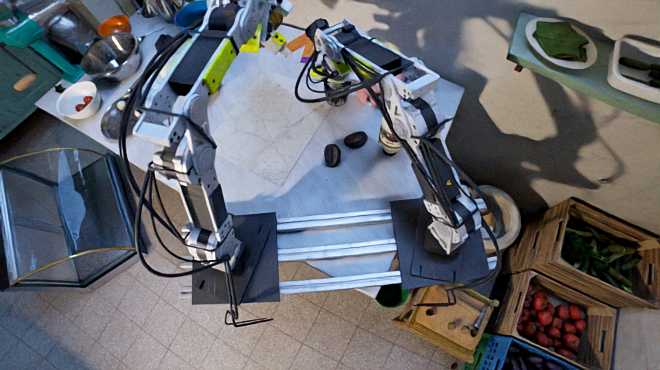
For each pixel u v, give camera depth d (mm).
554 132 951
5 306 1509
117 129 937
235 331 1468
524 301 1273
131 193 1774
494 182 1406
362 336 1457
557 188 1191
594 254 1107
